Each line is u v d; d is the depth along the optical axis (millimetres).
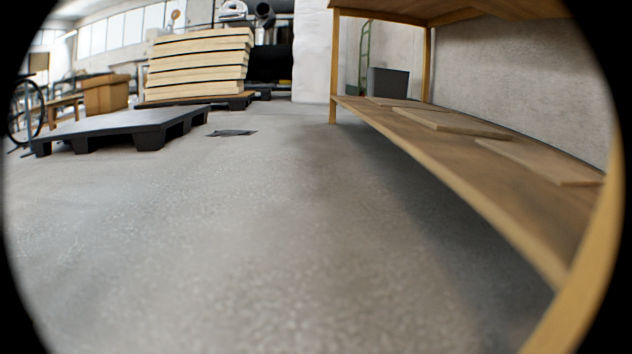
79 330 270
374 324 368
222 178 892
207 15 9186
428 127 772
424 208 730
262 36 6168
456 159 456
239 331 346
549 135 803
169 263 471
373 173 984
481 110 1297
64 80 4255
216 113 2400
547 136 816
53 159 1112
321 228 626
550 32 669
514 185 345
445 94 1689
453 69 1543
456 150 522
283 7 3770
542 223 234
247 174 933
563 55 636
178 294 399
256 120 1995
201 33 2237
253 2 3687
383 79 1932
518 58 922
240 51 2382
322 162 1081
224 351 310
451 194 828
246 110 2562
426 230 622
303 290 437
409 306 399
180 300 387
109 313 324
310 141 1402
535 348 166
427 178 959
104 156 1135
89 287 362
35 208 583
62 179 831
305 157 1137
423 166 1092
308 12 2797
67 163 1035
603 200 119
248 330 350
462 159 459
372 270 489
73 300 320
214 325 351
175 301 383
